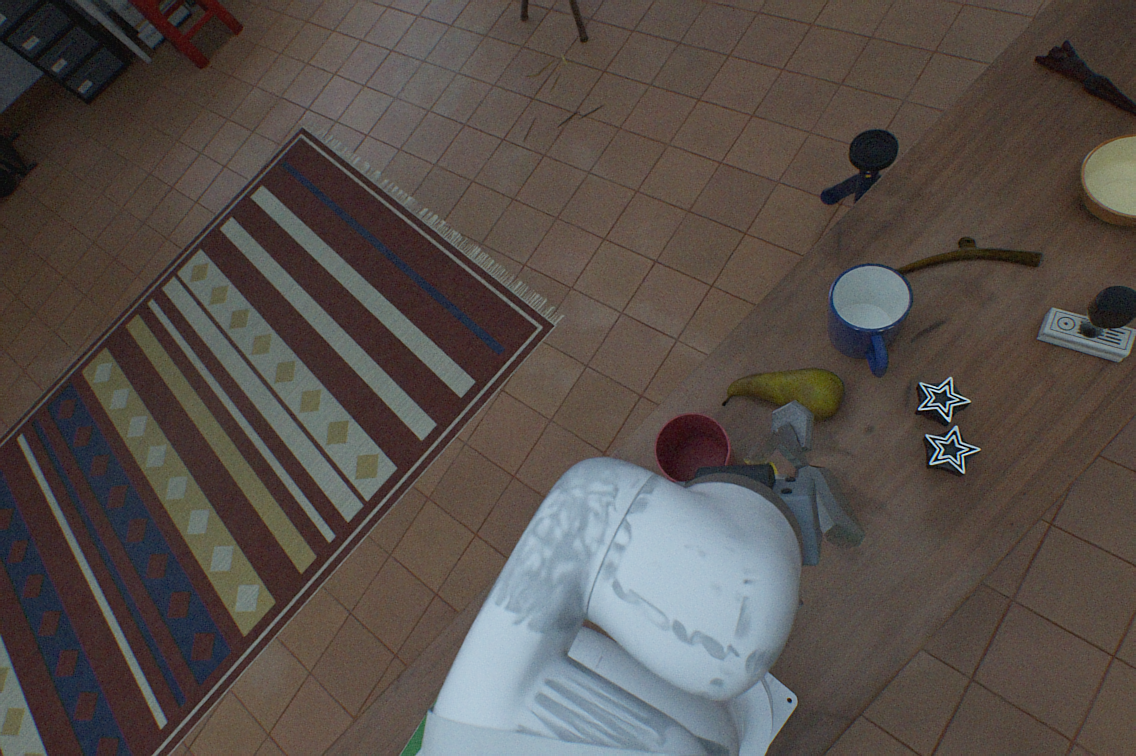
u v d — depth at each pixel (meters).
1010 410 0.695
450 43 2.664
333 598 1.939
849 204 1.894
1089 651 1.375
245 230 2.628
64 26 3.057
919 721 1.419
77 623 2.183
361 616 1.892
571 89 2.376
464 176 2.382
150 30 3.251
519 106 2.424
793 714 0.656
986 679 1.410
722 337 1.865
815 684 0.660
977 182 0.793
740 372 0.798
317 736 1.805
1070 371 0.691
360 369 2.207
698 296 1.933
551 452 1.897
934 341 0.743
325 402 2.201
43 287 2.899
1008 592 1.453
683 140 2.148
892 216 0.810
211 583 2.081
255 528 2.106
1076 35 0.823
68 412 2.560
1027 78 0.822
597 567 0.274
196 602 2.073
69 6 3.261
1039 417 0.685
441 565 1.874
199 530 2.169
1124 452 1.481
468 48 2.621
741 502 0.304
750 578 0.253
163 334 2.556
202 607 2.060
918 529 0.681
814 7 2.181
